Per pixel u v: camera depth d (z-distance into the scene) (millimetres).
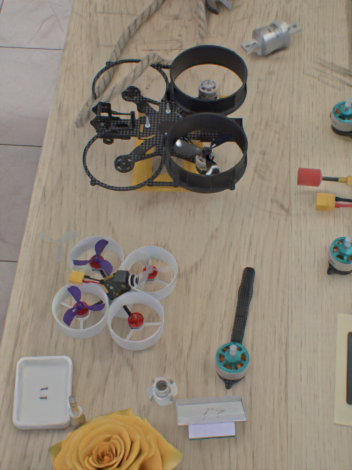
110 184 837
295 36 947
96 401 713
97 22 962
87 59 931
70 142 867
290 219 812
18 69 2119
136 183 831
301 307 760
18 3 2251
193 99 793
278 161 851
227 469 680
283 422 701
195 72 918
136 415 705
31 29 2197
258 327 749
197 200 825
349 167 845
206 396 714
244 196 827
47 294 769
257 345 739
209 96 824
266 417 703
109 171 846
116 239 801
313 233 803
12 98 2066
